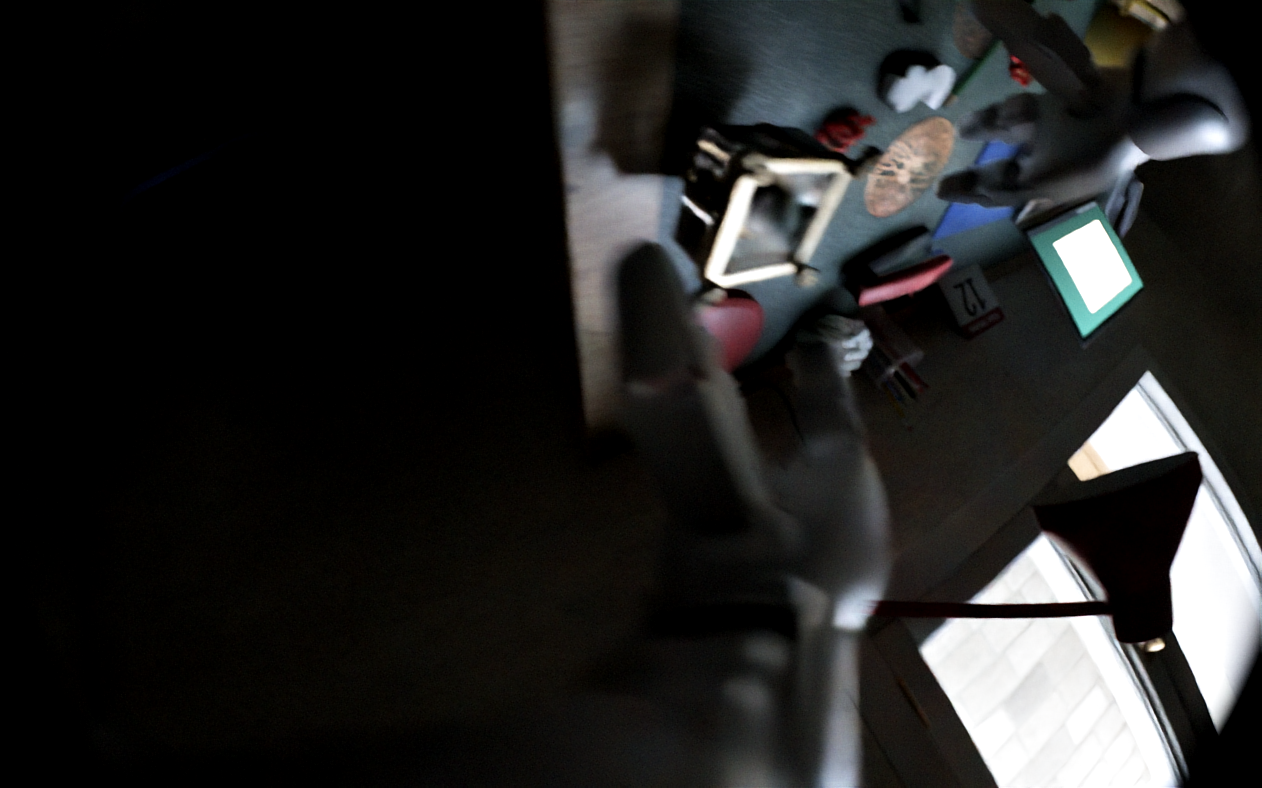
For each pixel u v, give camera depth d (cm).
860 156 24.9
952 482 66.1
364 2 63.6
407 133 86.5
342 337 75.4
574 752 5.2
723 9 22.9
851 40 27.8
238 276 72.2
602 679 9.4
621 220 32.7
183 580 52.6
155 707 42.8
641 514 62.4
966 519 63.1
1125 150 17.8
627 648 10.5
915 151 41.0
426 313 78.6
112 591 49.7
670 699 8.0
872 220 47.9
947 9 28.1
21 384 47.2
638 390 14.0
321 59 67.3
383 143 85.6
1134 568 23.4
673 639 10.5
